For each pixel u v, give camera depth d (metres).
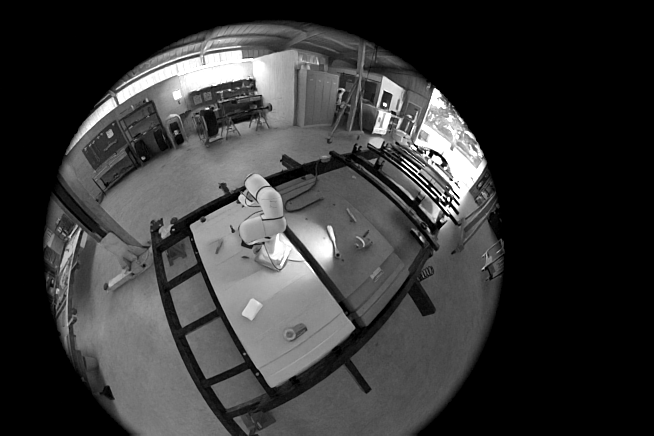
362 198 2.017
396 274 0.889
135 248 1.411
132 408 0.667
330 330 0.767
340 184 2.163
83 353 0.823
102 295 1.399
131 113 1.771
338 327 0.771
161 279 1.014
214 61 2.108
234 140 3.149
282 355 0.715
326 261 0.954
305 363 0.685
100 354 0.943
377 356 1.071
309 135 3.164
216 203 1.230
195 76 2.226
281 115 3.643
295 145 2.838
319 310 0.822
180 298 1.431
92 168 2.126
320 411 0.872
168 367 1.069
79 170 1.693
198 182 2.345
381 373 0.975
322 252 0.985
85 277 1.541
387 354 1.061
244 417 0.804
